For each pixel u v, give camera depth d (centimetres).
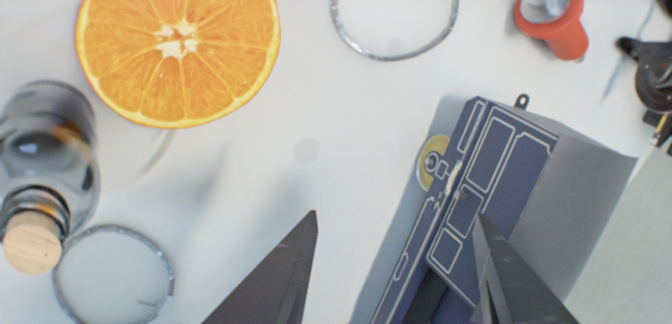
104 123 22.4
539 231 22.6
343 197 28.7
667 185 56.5
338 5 24.0
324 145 27.0
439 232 27.0
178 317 27.8
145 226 25.1
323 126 26.6
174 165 24.5
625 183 24.0
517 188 23.2
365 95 26.8
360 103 26.8
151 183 24.4
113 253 25.0
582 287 60.8
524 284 13.4
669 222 55.0
